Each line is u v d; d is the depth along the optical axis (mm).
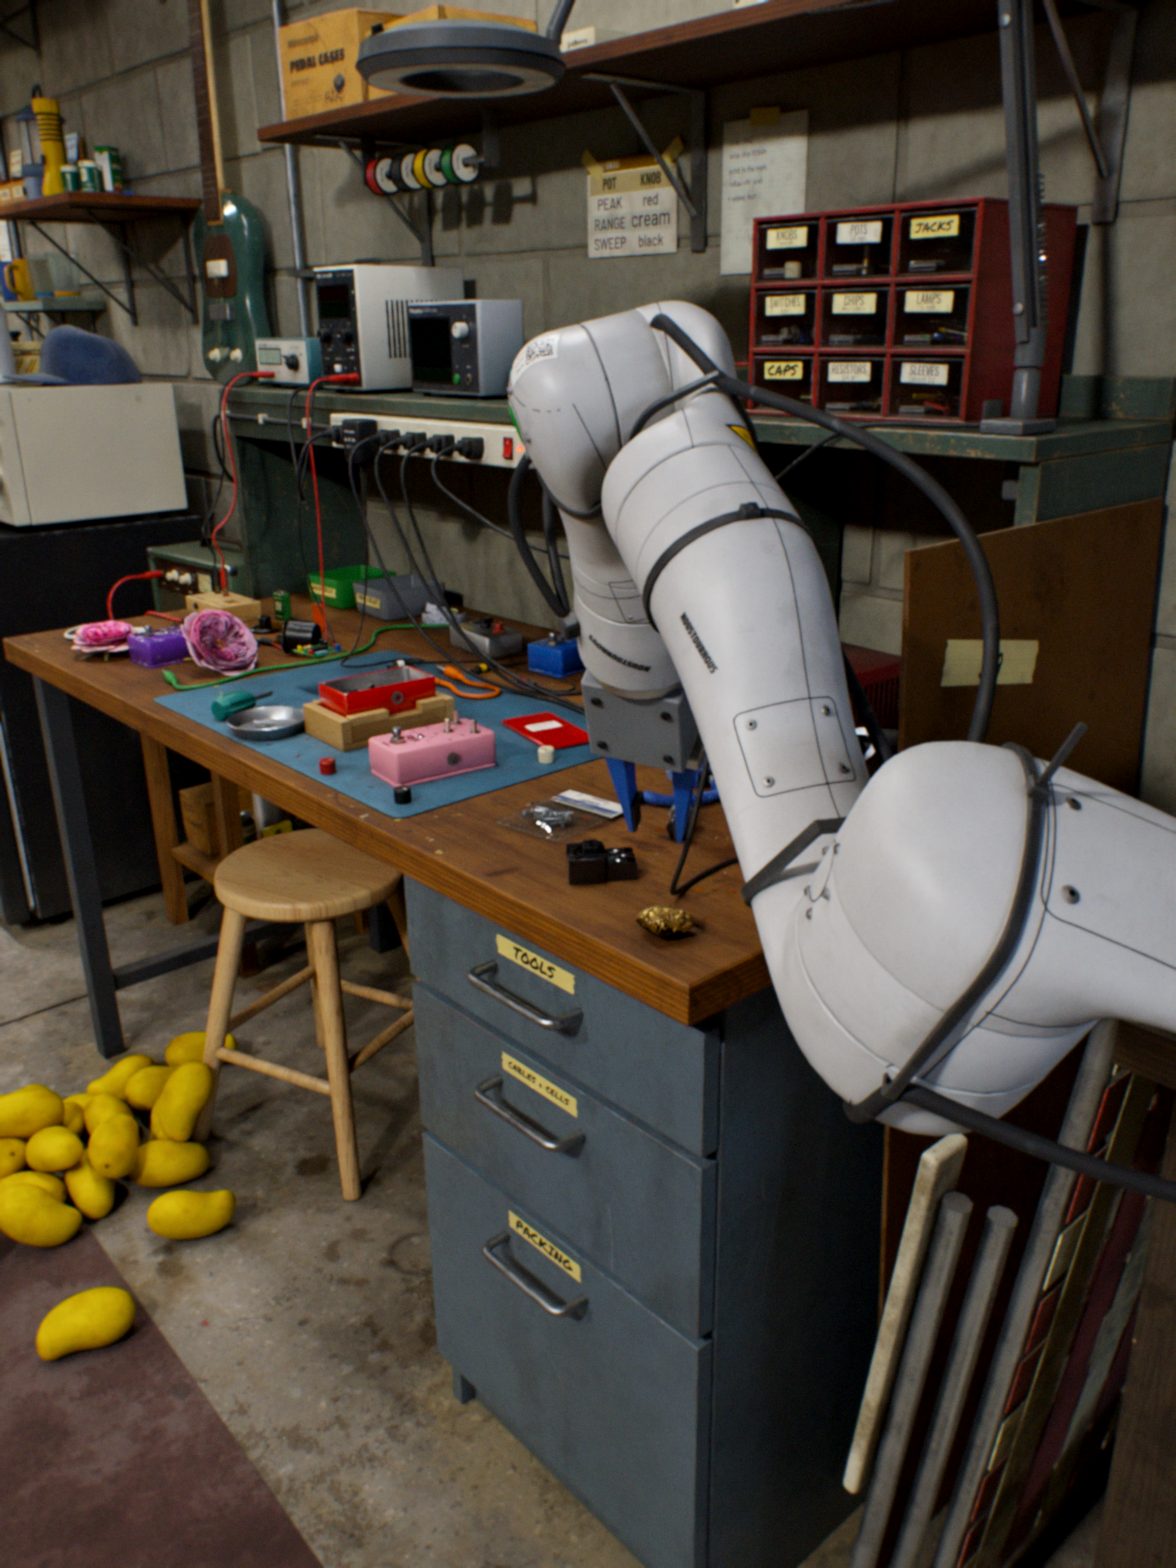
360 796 1274
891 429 1139
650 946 964
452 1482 1390
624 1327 1141
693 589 462
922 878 330
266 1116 2039
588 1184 1128
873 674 1378
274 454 2165
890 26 1207
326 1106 2063
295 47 1826
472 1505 1363
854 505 1503
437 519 2168
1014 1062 348
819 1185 1124
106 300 2959
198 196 2511
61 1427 1463
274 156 2278
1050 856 333
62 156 2522
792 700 448
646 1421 1151
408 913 1258
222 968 1889
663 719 717
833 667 462
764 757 443
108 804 2684
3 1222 1708
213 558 2329
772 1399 1165
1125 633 1214
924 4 1125
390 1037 1915
